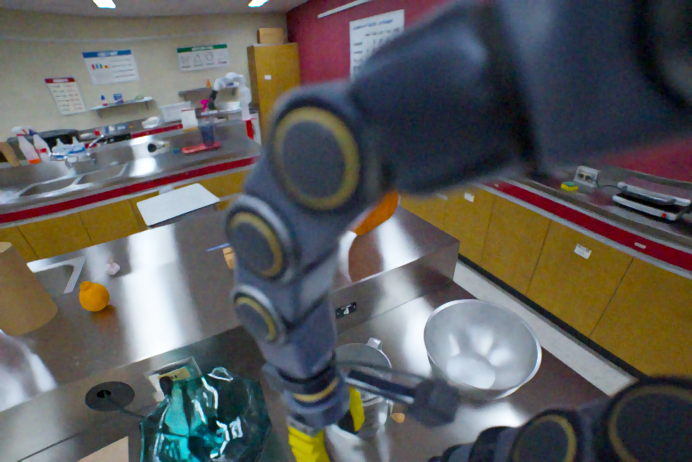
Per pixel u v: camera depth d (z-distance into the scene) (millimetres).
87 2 3563
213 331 621
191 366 611
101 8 3834
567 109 58
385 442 548
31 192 2118
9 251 557
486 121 67
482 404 601
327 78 4921
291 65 5616
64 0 3469
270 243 127
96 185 2066
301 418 221
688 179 1482
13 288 562
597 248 1516
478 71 62
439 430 561
